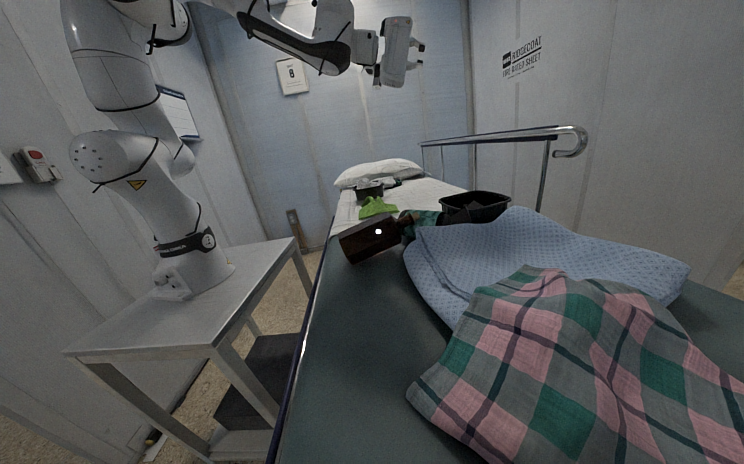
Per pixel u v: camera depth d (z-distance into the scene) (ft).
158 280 1.349
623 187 2.716
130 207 2.674
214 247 1.557
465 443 0.445
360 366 0.754
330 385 0.697
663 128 2.138
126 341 1.016
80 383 1.771
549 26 3.197
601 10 2.420
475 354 0.601
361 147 6.256
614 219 2.921
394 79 1.663
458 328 0.711
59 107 1.974
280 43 1.293
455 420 0.479
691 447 0.353
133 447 2.029
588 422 0.367
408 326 0.903
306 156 6.152
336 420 0.583
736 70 1.516
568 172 3.578
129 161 0.975
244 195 5.991
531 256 1.097
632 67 2.283
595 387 0.409
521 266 1.037
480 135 2.638
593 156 3.060
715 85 1.663
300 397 0.676
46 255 1.736
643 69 2.182
